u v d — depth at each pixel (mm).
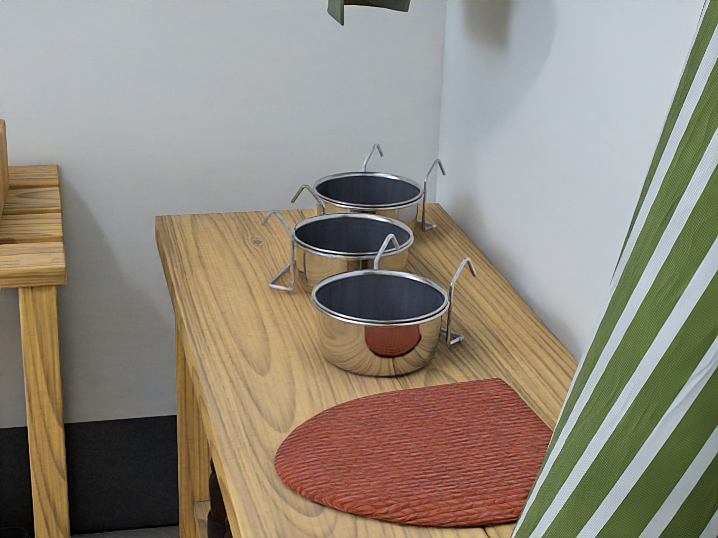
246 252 1452
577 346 1260
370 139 1646
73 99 1547
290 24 1572
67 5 1507
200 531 1548
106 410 1698
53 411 1320
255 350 1221
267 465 1029
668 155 558
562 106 1264
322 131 1628
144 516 1764
